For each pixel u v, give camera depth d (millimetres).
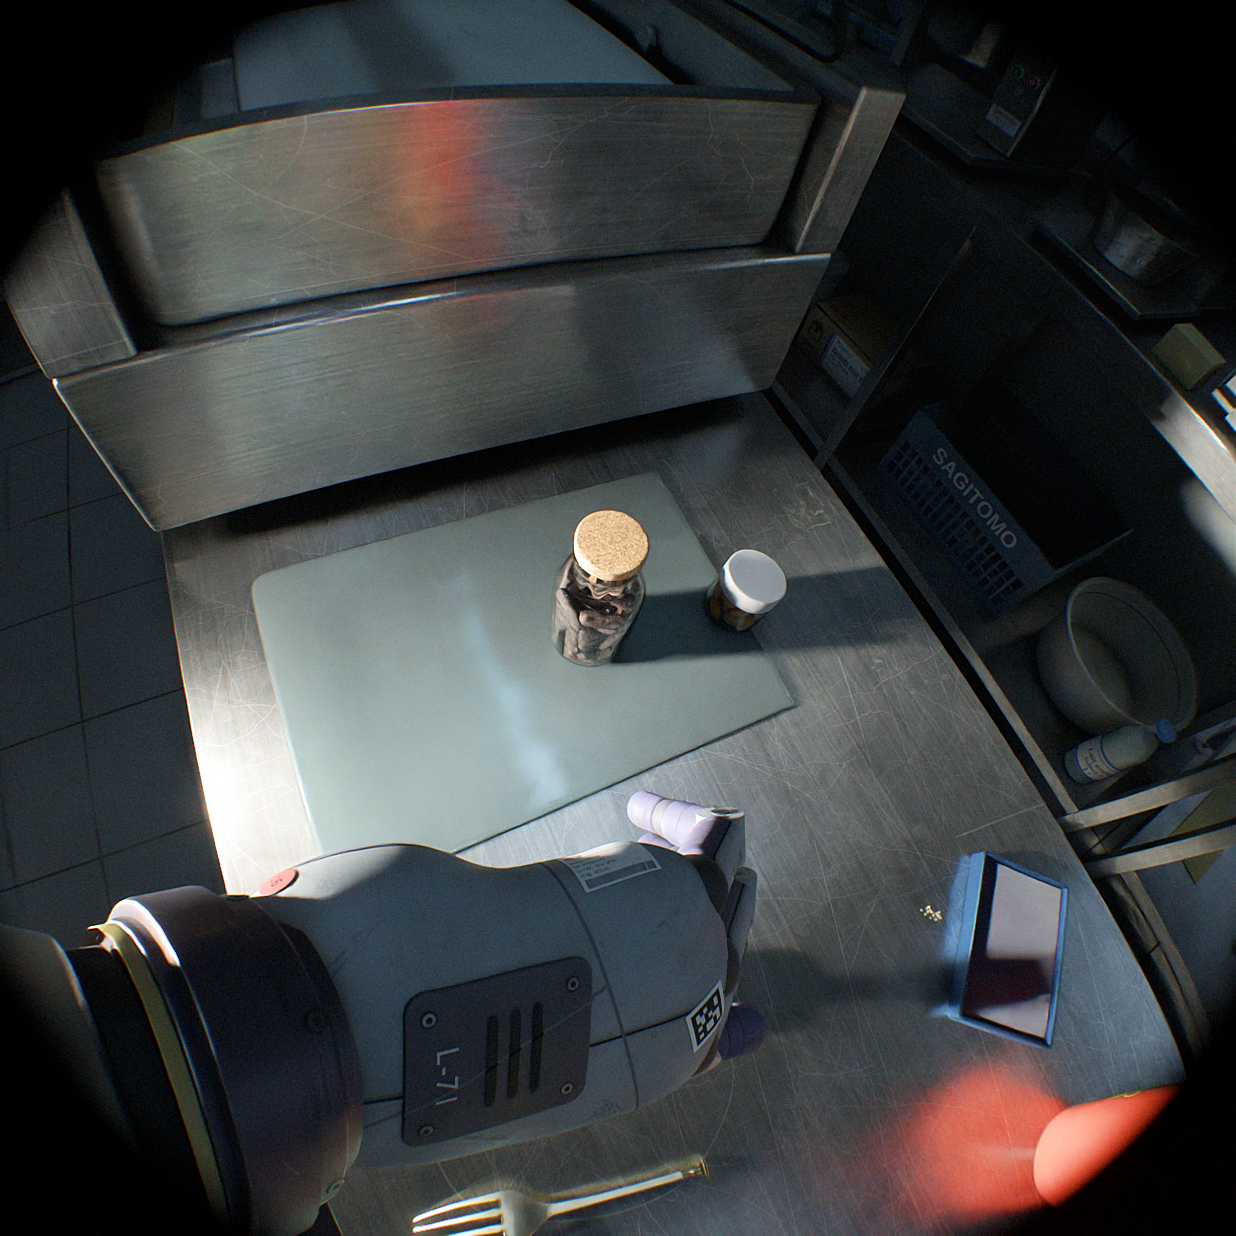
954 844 450
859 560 562
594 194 376
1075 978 416
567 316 435
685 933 145
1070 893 447
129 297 319
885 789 462
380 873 118
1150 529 1478
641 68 472
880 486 1623
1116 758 1194
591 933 132
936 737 490
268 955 95
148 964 83
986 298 1679
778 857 424
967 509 1438
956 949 414
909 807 458
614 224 402
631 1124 336
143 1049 74
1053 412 1621
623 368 504
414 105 287
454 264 378
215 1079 75
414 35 448
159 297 310
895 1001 391
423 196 332
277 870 366
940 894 431
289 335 353
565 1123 129
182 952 84
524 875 137
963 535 1477
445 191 335
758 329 532
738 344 538
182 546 452
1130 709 1430
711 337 516
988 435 1831
